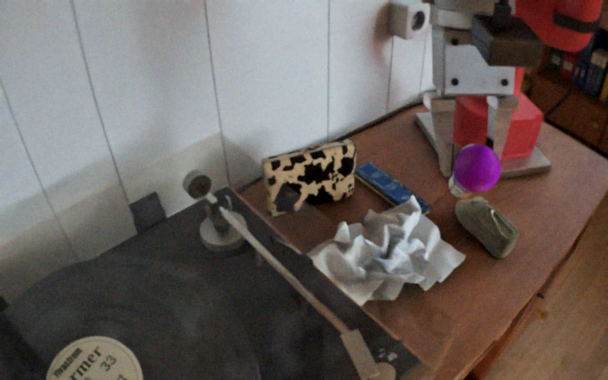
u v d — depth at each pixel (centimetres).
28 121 41.4
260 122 66.2
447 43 34.4
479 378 88.4
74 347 35.0
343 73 72.4
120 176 54.4
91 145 49.1
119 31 43.9
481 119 65.5
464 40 34.3
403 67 82.2
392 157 72.0
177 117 55.9
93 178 51.5
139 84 49.5
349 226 57.8
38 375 32.3
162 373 34.0
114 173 53.5
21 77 38.2
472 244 58.0
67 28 39.3
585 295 122.4
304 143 75.3
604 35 163.4
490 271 54.5
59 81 41.9
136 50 46.7
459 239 58.7
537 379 103.1
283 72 63.9
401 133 77.1
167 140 56.7
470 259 56.1
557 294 123.7
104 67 45.0
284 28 59.4
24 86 39.0
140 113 51.7
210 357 35.4
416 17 72.8
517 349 110.8
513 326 73.5
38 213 47.9
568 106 170.0
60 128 44.9
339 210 63.0
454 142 72.4
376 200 64.5
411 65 83.6
